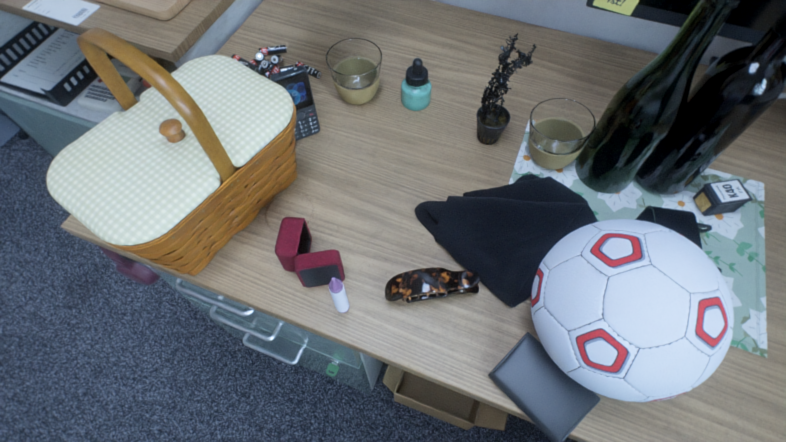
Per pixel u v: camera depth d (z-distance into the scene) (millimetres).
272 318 758
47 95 1143
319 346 813
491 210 610
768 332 543
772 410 498
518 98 748
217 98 537
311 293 570
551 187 632
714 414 496
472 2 894
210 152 455
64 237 1454
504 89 629
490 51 809
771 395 506
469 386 512
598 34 851
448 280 534
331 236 613
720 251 599
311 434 1152
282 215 631
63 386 1217
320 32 838
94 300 1342
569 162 642
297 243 534
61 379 1223
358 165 676
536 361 499
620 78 773
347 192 651
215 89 545
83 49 458
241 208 568
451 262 592
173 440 1148
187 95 410
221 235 575
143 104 537
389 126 717
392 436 1149
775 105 739
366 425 1162
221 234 566
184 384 1219
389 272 585
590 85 764
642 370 383
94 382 1221
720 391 508
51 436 1152
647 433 486
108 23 790
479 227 606
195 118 421
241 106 530
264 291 572
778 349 533
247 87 547
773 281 578
